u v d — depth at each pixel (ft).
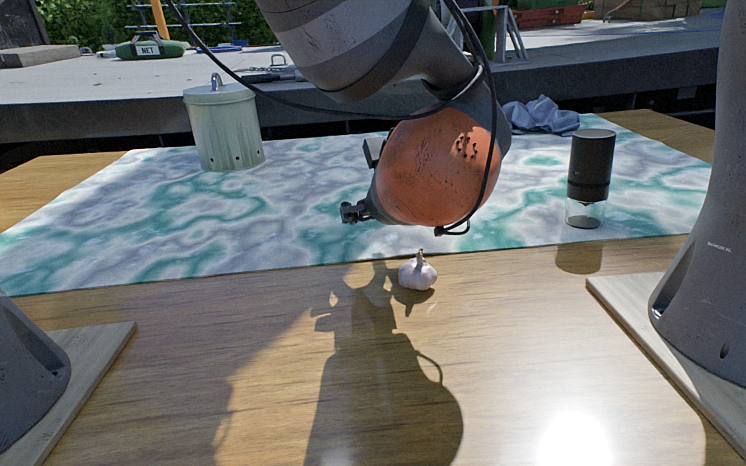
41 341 1.894
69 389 1.883
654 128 4.704
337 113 1.547
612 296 2.175
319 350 2.016
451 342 2.006
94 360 2.022
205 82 6.866
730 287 1.694
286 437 1.634
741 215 1.651
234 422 1.710
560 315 2.133
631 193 3.288
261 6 1.379
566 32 10.181
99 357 2.037
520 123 4.834
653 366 1.835
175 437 1.678
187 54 11.371
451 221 1.681
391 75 1.427
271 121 5.741
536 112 5.014
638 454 1.511
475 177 1.598
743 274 1.662
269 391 1.828
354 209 2.394
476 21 7.071
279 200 3.609
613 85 5.967
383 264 2.637
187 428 1.707
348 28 1.328
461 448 1.549
